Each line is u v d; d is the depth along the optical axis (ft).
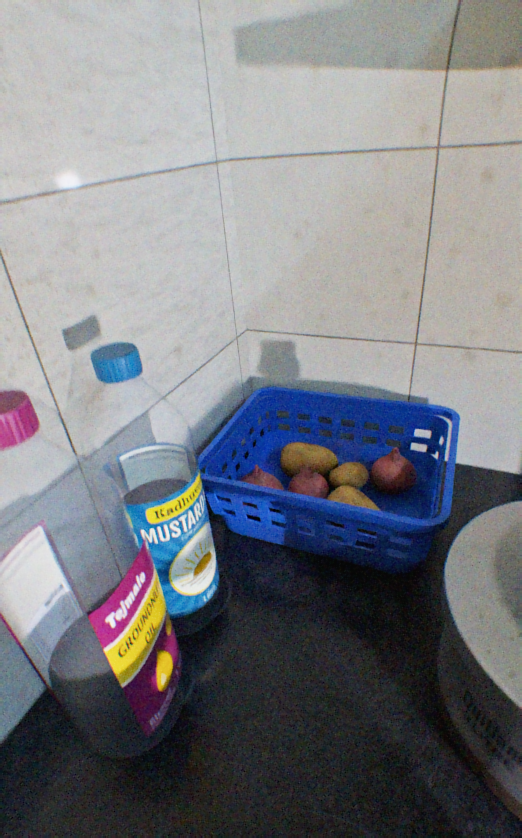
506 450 1.881
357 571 1.548
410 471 1.755
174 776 1.085
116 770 1.104
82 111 1.090
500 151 1.374
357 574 1.538
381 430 1.917
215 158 1.634
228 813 1.016
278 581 1.537
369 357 1.907
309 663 1.297
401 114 1.426
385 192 1.564
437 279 1.643
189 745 1.142
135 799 1.051
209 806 1.030
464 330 1.698
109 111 1.163
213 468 1.678
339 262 1.752
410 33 1.321
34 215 1.025
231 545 1.688
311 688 1.238
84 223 1.157
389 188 1.552
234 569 1.594
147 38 1.241
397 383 1.918
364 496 1.662
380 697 1.204
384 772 1.059
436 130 1.411
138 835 0.998
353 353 1.926
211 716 1.197
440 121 1.395
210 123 1.569
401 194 1.547
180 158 1.457
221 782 1.068
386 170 1.527
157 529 1.134
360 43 1.375
